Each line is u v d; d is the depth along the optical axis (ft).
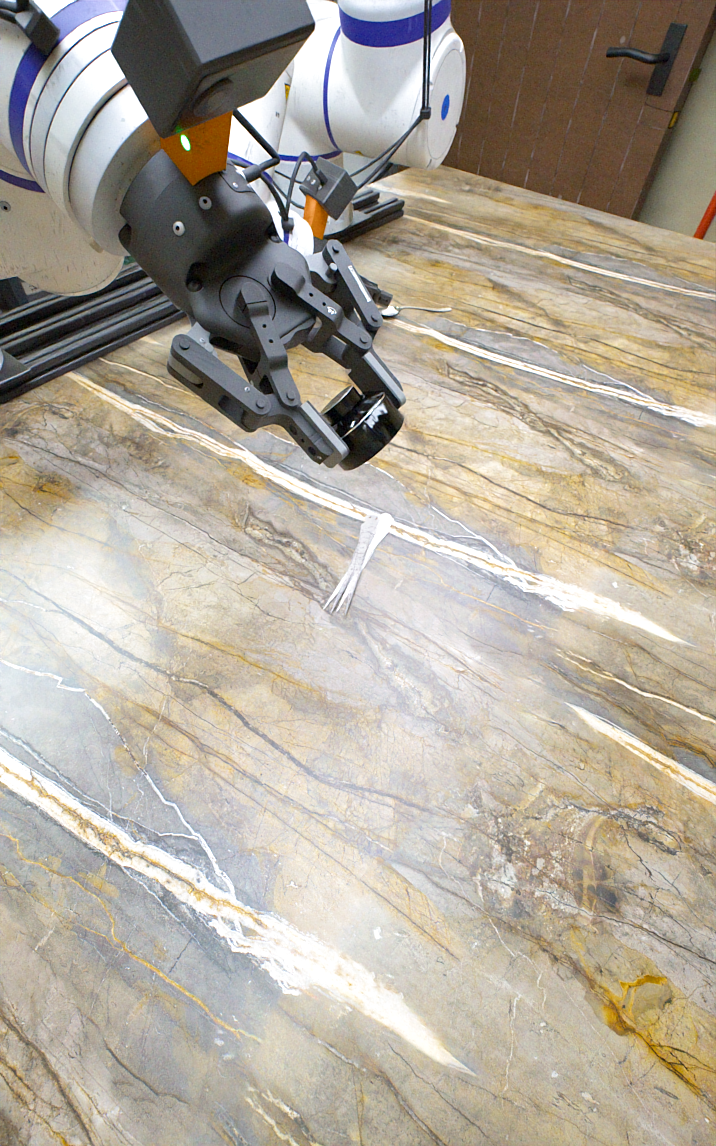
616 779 1.488
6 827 1.367
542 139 4.784
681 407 2.551
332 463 1.046
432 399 2.523
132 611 1.771
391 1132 1.059
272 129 1.973
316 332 1.090
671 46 3.813
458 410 2.478
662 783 1.485
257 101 1.892
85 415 2.379
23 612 1.756
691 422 2.483
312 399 2.495
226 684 1.626
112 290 2.984
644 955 1.245
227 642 1.713
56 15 0.776
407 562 1.930
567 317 3.037
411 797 1.445
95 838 1.359
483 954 1.237
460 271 3.344
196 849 1.351
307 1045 1.132
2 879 1.298
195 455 2.239
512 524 2.058
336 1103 1.080
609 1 3.976
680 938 1.267
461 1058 1.127
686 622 1.811
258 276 0.985
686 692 1.654
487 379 2.638
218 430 2.341
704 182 4.703
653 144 4.165
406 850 1.365
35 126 0.831
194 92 0.674
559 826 1.410
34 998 1.165
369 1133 1.057
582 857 1.366
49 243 1.225
